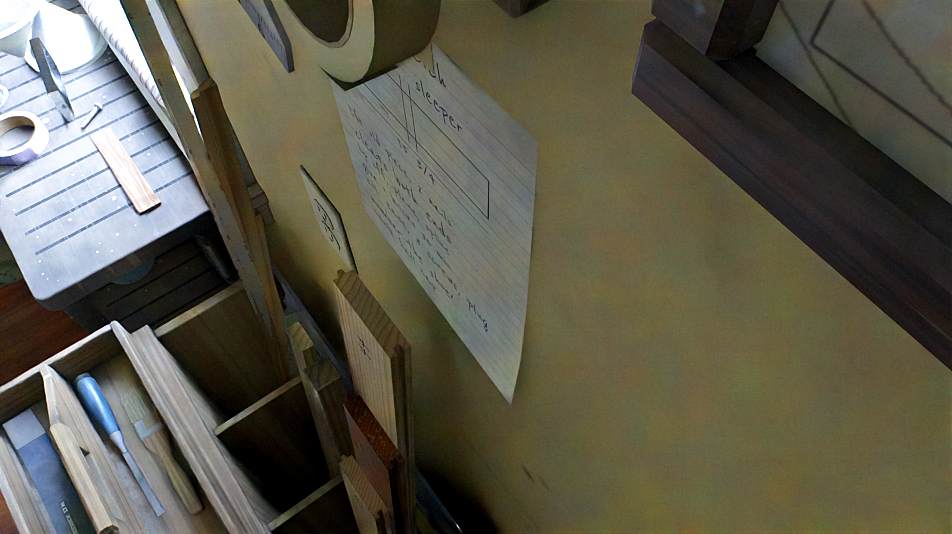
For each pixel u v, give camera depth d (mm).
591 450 422
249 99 755
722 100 152
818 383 207
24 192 1151
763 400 236
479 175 334
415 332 685
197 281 1429
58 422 914
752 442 257
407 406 628
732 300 220
